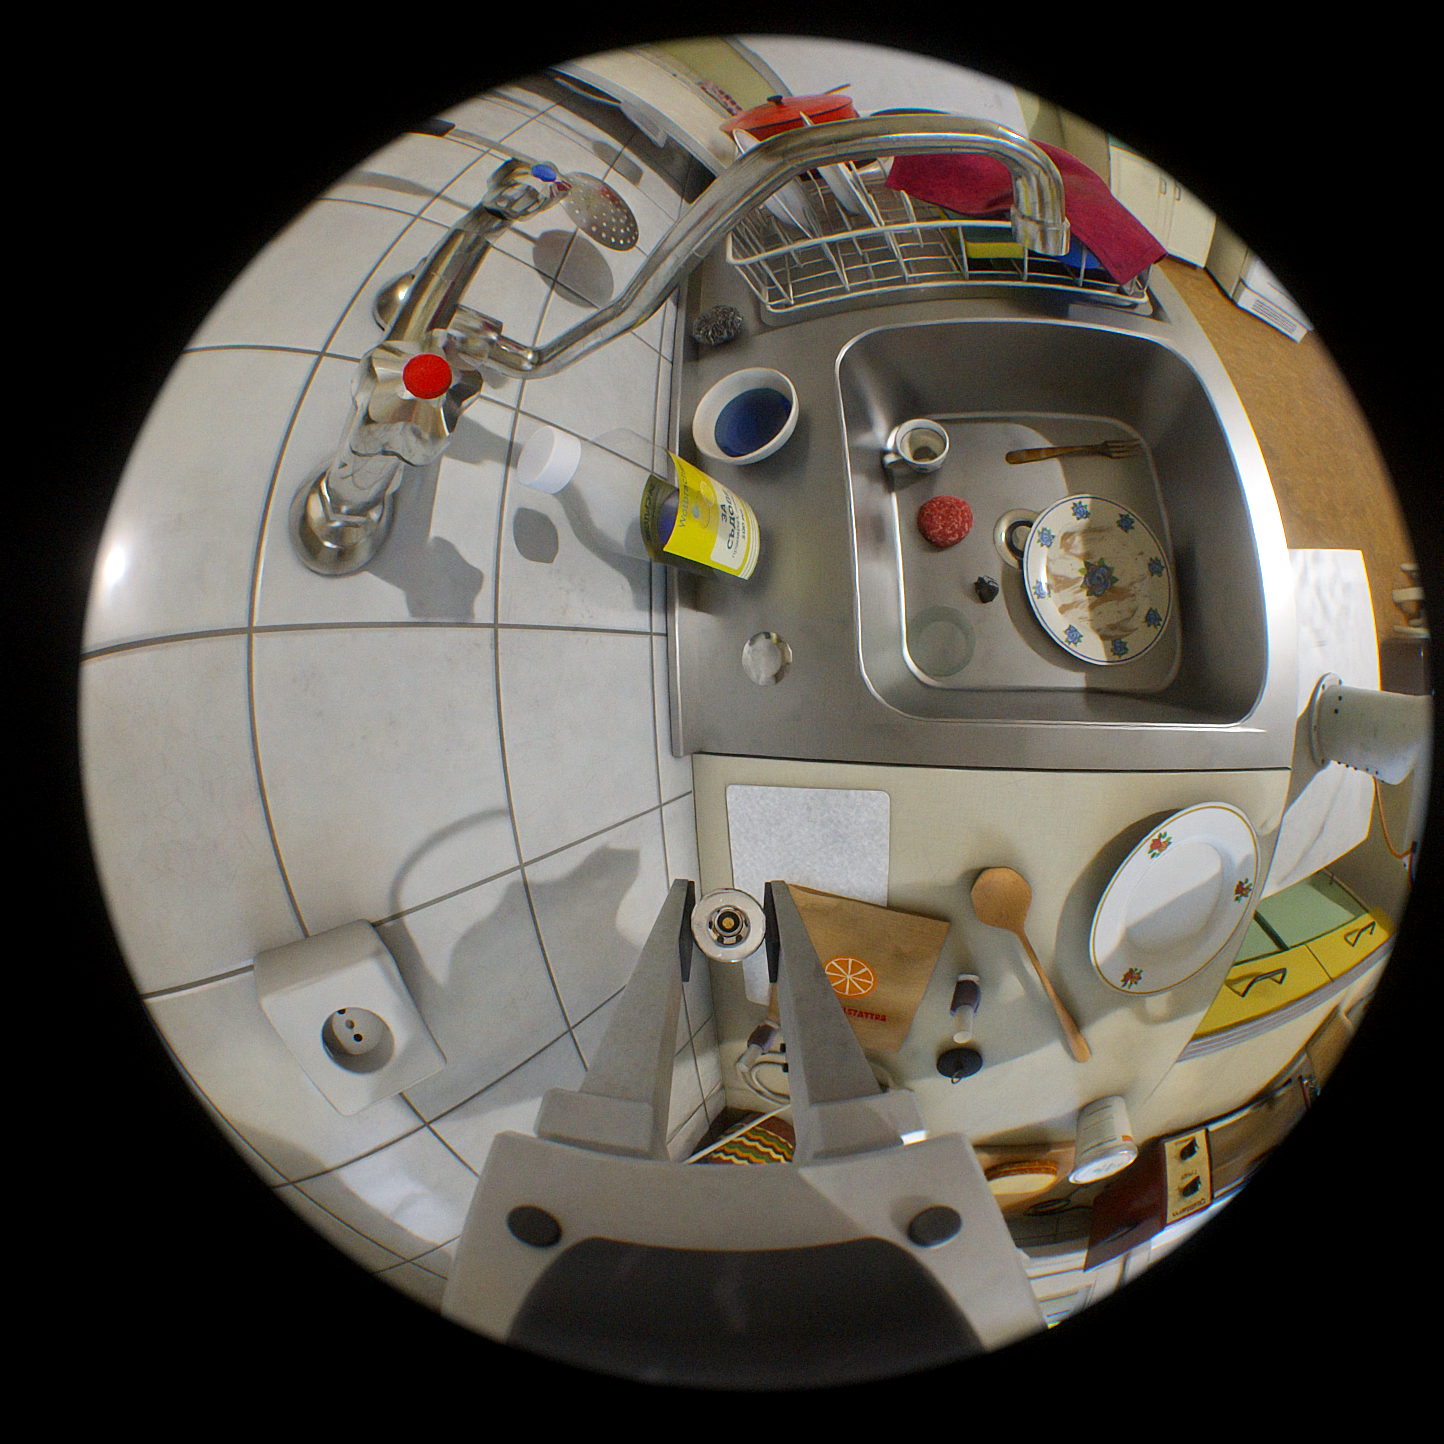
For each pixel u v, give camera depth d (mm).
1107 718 257
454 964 178
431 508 168
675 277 100
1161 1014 208
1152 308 133
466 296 133
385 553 148
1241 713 187
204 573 53
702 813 411
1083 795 258
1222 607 221
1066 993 263
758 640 360
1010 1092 284
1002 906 285
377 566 146
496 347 119
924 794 316
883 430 417
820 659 343
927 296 251
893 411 400
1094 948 236
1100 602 349
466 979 183
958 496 410
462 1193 102
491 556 210
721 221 71
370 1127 78
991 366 292
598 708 300
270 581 91
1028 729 276
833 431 312
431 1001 157
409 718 171
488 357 121
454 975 176
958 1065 302
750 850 388
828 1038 69
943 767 313
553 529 250
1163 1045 199
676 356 334
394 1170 70
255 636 88
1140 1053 213
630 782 333
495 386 182
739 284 323
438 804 185
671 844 382
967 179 123
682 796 398
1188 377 149
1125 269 97
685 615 373
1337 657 137
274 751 100
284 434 73
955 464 405
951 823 308
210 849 58
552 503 246
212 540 53
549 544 249
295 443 81
